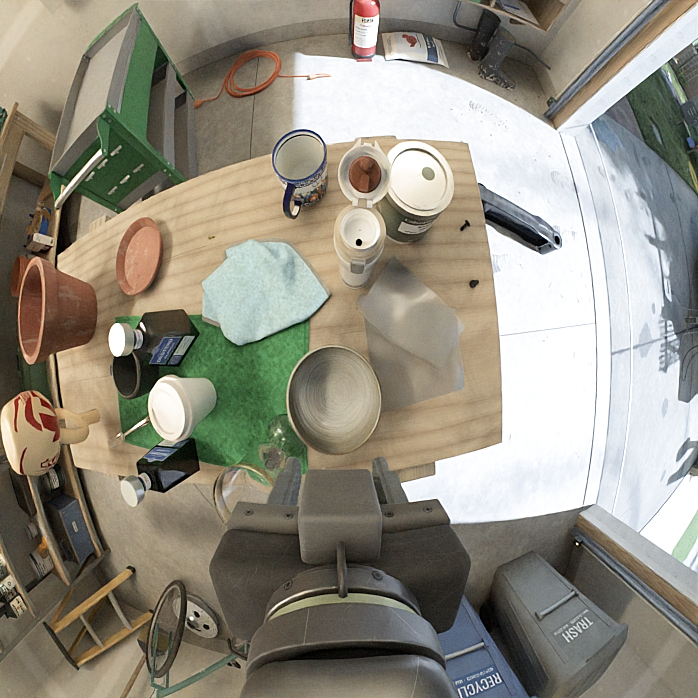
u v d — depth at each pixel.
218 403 0.451
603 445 1.302
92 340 0.434
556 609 0.780
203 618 1.121
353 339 0.462
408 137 1.181
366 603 0.064
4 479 0.474
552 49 0.927
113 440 0.444
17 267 0.672
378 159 0.260
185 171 1.061
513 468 1.262
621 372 1.293
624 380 1.297
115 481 1.161
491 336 0.474
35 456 0.205
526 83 1.197
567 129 1.174
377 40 1.149
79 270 0.425
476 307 0.471
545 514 1.290
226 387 0.451
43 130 0.514
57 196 0.409
